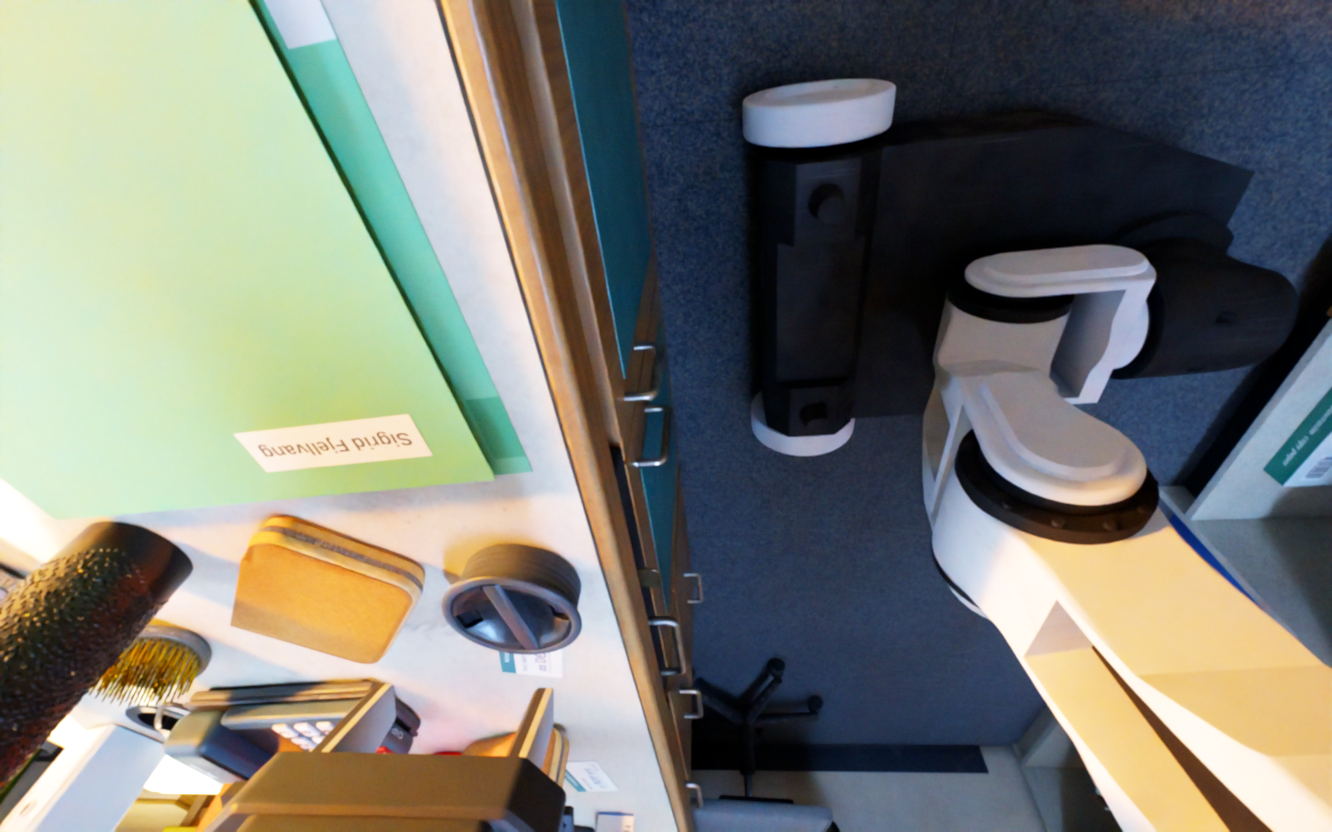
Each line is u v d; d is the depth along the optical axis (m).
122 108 0.188
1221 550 1.133
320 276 0.224
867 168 0.689
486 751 0.530
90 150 0.197
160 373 0.260
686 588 1.183
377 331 0.240
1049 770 2.124
